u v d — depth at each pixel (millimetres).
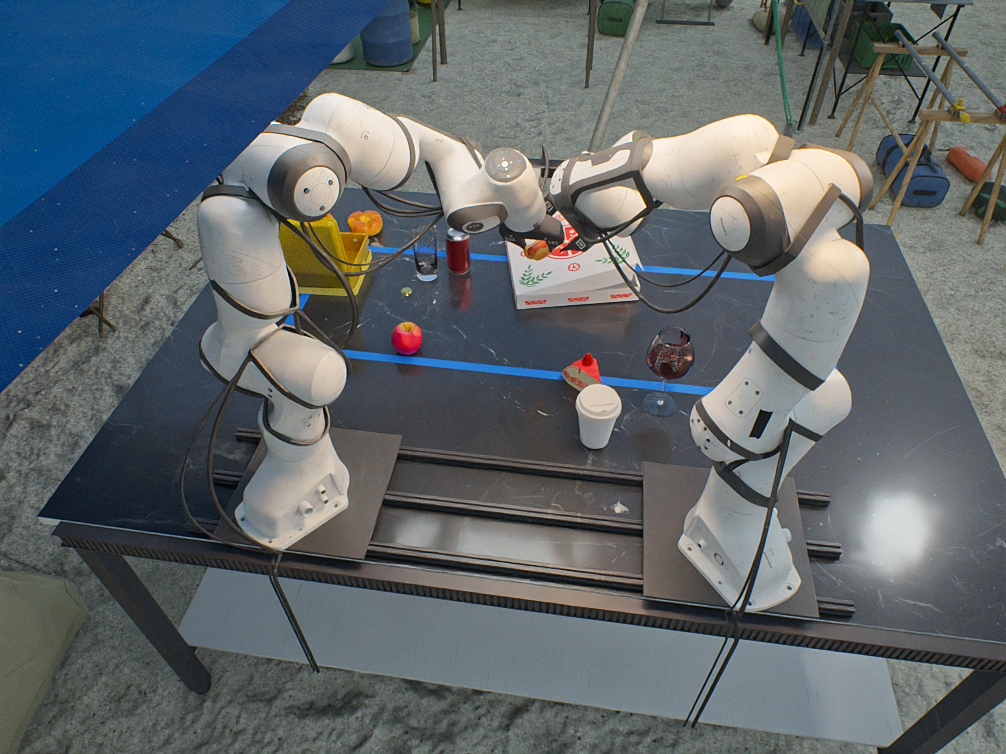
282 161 892
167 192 214
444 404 1558
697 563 1227
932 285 3320
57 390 2876
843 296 832
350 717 1939
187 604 2187
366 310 1800
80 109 237
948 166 4149
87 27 282
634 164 1019
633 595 1223
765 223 810
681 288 1852
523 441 1479
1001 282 3332
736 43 5650
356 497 1348
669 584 1209
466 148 1259
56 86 247
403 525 1332
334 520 1311
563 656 1821
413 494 1359
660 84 5064
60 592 2101
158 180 217
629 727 1912
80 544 1342
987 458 1431
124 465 1443
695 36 5774
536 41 5723
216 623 1895
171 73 260
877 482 1391
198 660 1919
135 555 1339
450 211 1237
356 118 977
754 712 1714
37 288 180
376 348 1695
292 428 1172
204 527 1309
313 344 1098
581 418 1406
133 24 286
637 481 1382
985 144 4355
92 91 246
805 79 5110
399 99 4923
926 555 1272
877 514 1337
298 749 1880
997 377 2870
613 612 1213
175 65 264
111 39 276
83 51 267
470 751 1873
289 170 886
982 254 3500
